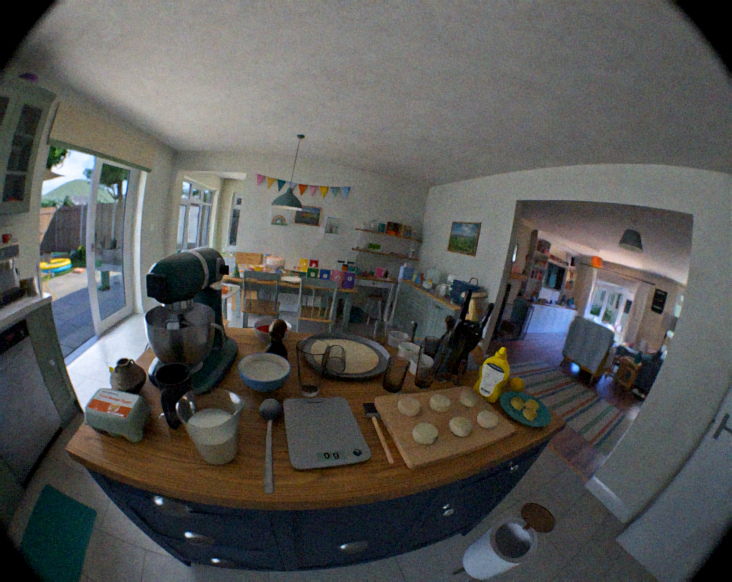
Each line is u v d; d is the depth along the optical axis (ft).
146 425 1.119
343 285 8.960
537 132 3.964
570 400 7.233
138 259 7.501
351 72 3.587
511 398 2.329
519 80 2.546
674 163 1.604
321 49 2.836
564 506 2.840
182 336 1.483
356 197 11.851
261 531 1.191
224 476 1.050
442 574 1.992
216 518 1.043
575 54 1.301
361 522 1.464
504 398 2.298
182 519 0.983
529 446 1.678
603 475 2.873
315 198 11.327
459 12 1.514
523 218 13.208
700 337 1.463
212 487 0.944
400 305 11.997
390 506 1.462
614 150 2.858
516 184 6.856
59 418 1.778
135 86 2.564
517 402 2.262
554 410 6.616
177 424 1.231
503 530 2.137
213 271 1.950
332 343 3.109
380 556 2.025
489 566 1.556
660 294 9.755
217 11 1.391
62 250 12.066
